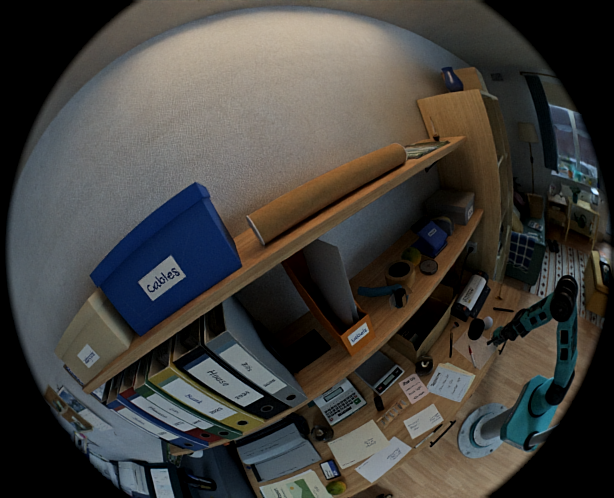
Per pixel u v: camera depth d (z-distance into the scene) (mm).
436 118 693
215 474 358
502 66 699
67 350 139
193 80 350
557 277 844
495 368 882
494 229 726
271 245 360
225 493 262
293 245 343
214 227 297
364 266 797
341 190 396
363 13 436
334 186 385
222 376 302
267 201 562
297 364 531
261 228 342
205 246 298
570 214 722
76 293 297
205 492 242
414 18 411
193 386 271
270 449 542
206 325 324
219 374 298
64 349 130
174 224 266
